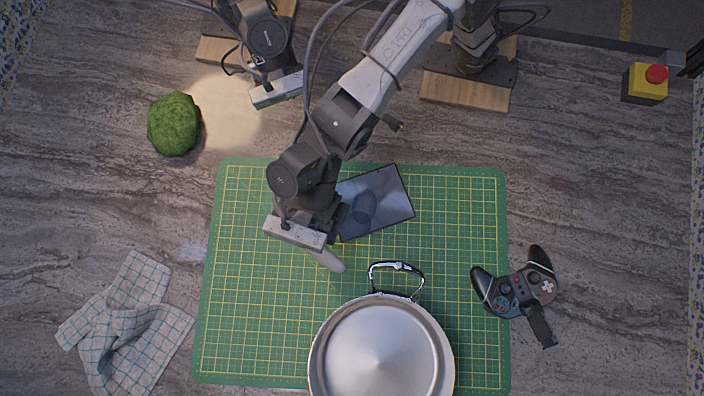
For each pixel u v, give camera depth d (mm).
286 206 718
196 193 980
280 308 914
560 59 1047
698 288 887
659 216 952
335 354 888
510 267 930
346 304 803
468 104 1006
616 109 1014
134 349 897
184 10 1096
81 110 1033
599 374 876
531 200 965
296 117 1021
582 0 2121
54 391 884
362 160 993
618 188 968
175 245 952
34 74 1058
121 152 1006
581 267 928
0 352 904
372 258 936
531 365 882
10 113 1034
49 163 1002
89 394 881
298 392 877
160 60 1062
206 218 966
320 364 881
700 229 913
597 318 903
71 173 996
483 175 977
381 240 945
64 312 921
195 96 1038
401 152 996
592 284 919
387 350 889
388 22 1079
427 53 1028
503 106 1004
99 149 1009
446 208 960
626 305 908
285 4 1078
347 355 887
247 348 896
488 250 937
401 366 881
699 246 907
